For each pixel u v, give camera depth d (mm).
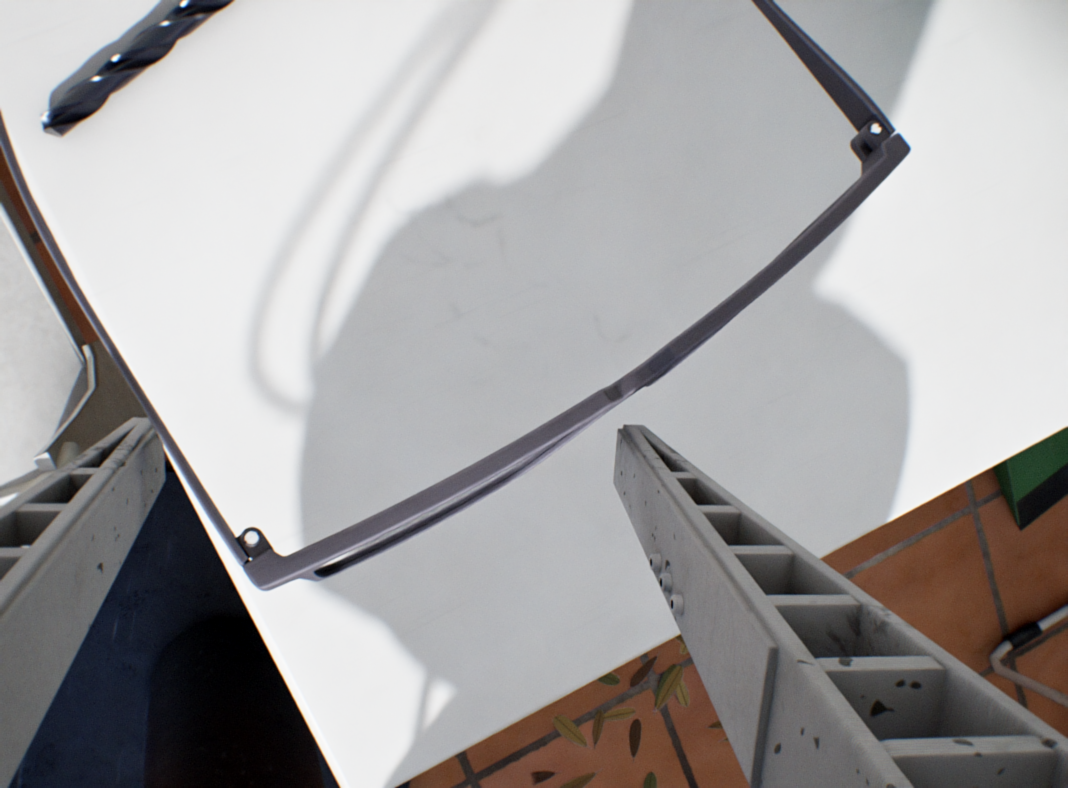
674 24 383
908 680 106
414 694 405
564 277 389
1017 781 93
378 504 385
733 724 122
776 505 441
